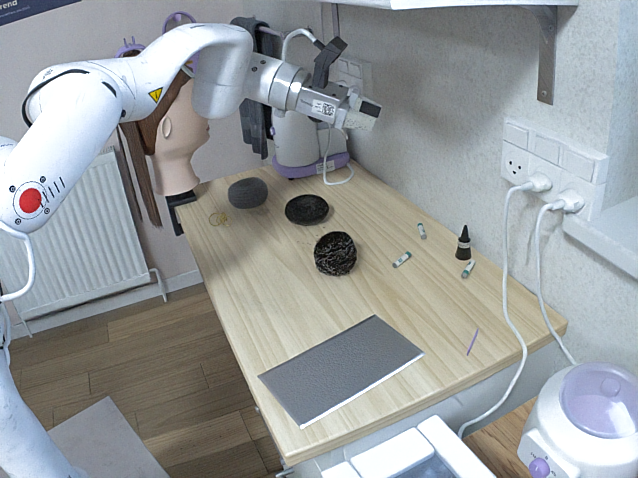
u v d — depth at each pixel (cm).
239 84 69.4
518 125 63.8
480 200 80.8
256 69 73.4
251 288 81.0
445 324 69.7
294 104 74.7
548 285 70.0
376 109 77.4
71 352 183.5
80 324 199.1
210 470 135.7
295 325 72.4
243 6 174.6
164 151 99.5
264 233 95.9
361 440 58.3
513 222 74.3
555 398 49.9
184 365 175.9
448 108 81.5
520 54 61.9
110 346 186.3
